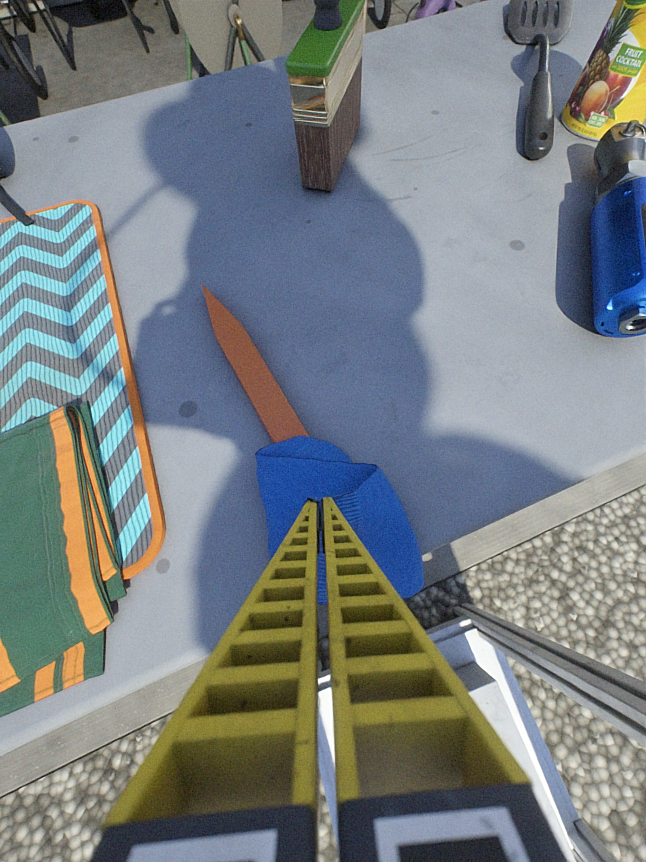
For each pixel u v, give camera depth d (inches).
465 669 24.74
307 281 10.26
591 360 8.78
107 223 11.66
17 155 13.42
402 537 6.69
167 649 6.64
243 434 8.37
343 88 10.35
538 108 12.08
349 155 12.61
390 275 10.22
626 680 13.14
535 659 17.87
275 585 3.36
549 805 19.53
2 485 7.57
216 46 54.03
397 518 6.61
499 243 10.54
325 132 10.02
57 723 6.33
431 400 8.52
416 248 10.61
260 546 7.31
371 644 2.72
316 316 9.72
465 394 8.55
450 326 9.39
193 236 11.24
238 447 8.24
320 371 8.99
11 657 6.42
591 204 11.04
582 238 10.47
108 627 6.83
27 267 10.74
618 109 11.39
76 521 7.19
